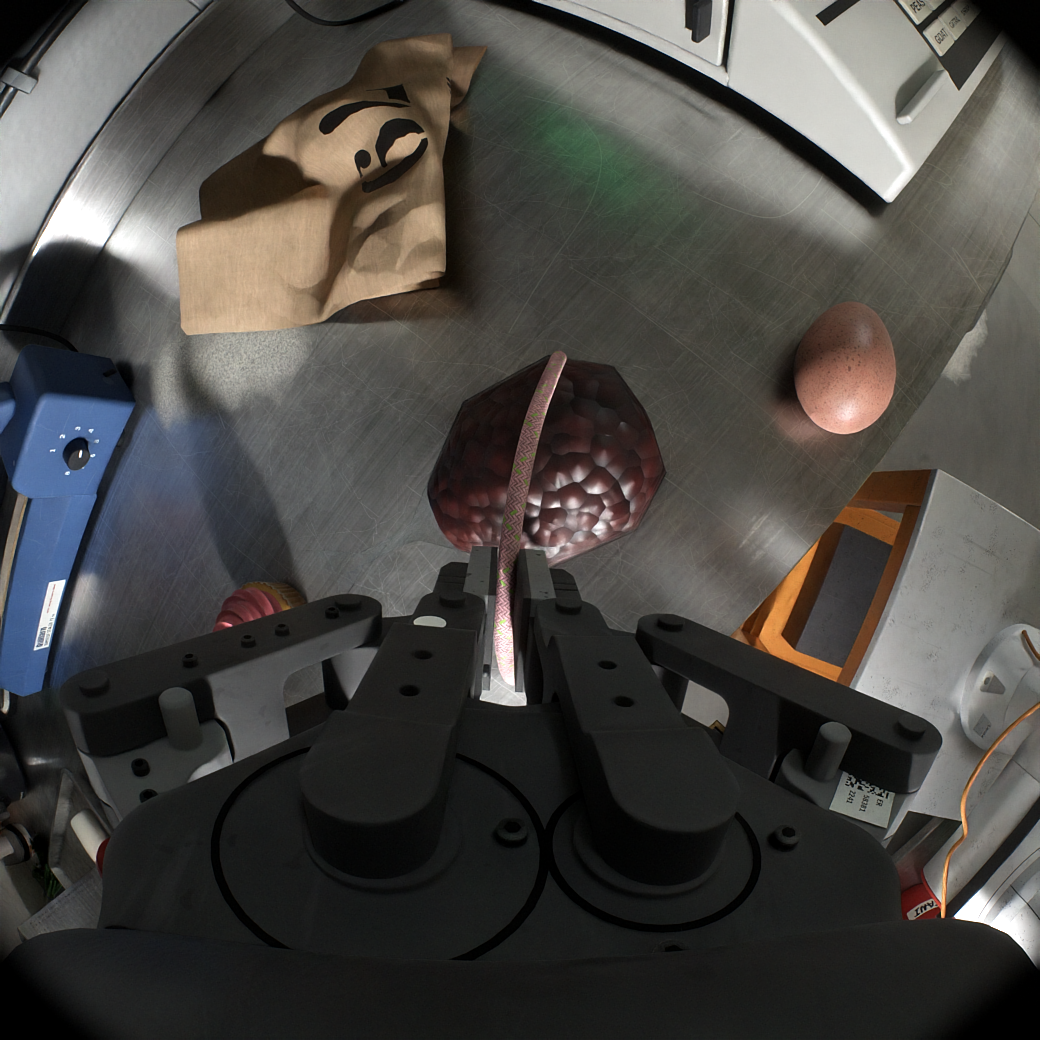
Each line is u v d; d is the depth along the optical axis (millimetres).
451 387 323
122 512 399
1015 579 391
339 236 314
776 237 274
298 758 52
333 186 327
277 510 356
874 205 255
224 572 371
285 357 348
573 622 93
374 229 287
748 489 290
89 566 418
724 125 273
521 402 246
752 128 269
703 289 287
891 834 56
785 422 282
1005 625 395
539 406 143
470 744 59
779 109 240
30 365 283
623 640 76
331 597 94
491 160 308
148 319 382
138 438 389
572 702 60
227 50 323
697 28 201
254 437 357
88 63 225
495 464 246
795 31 165
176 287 373
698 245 285
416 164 270
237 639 74
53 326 406
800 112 228
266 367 352
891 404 266
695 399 293
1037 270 866
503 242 311
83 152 307
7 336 352
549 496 242
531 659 99
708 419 292
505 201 308
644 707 59
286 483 353
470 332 319
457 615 92
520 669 109
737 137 272
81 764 462
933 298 251
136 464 391
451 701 57
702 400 292
